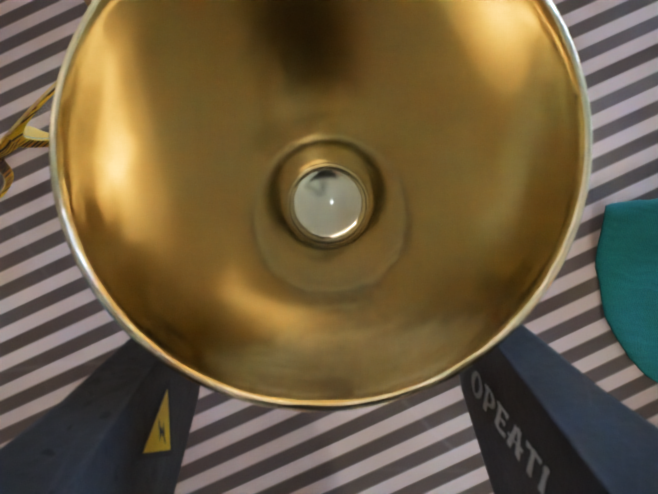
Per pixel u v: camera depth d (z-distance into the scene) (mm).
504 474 90
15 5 279
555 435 72
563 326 260
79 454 69
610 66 269
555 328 260
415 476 257
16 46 277
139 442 82
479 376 96
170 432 93
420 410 259
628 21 270
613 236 255
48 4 278
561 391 78
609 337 259
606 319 259
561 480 72
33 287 268
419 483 257
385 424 259
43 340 266
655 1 270
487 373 93
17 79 276
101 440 71
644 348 256
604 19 270
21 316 268
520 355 85
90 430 73
